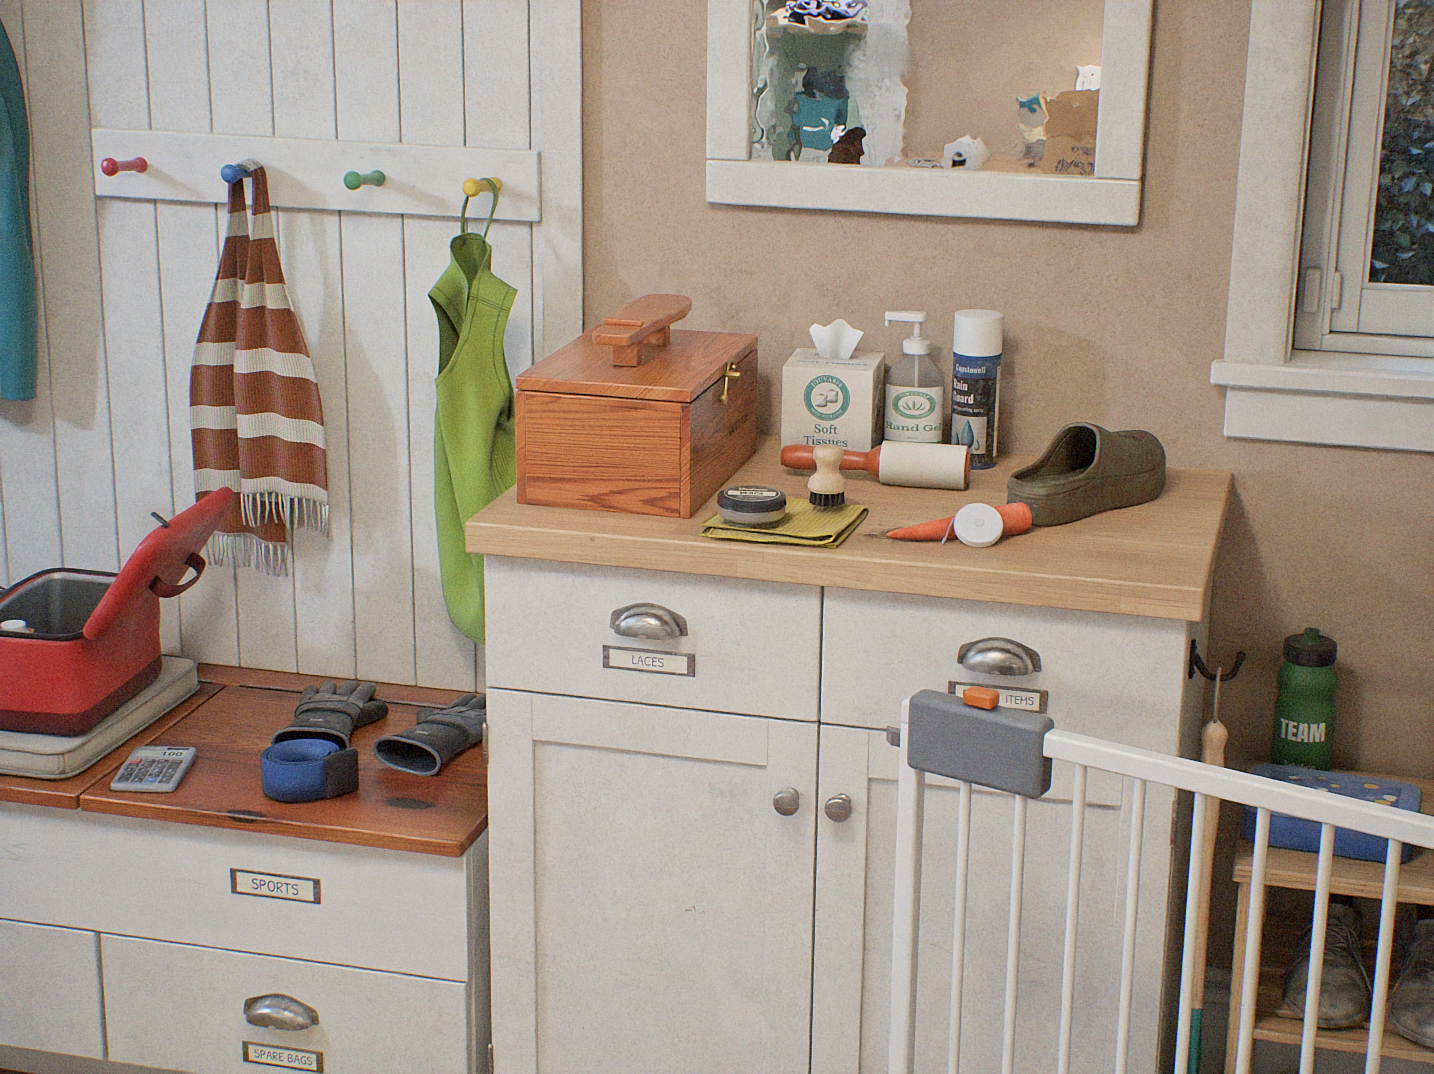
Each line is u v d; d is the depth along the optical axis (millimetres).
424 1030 2938
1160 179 2870
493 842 2830
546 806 2807
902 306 2997
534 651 2744
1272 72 2786
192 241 3215
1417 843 2127
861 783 2684
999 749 2335
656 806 2769
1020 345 2972
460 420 3021
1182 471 2940
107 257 3255
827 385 2904
